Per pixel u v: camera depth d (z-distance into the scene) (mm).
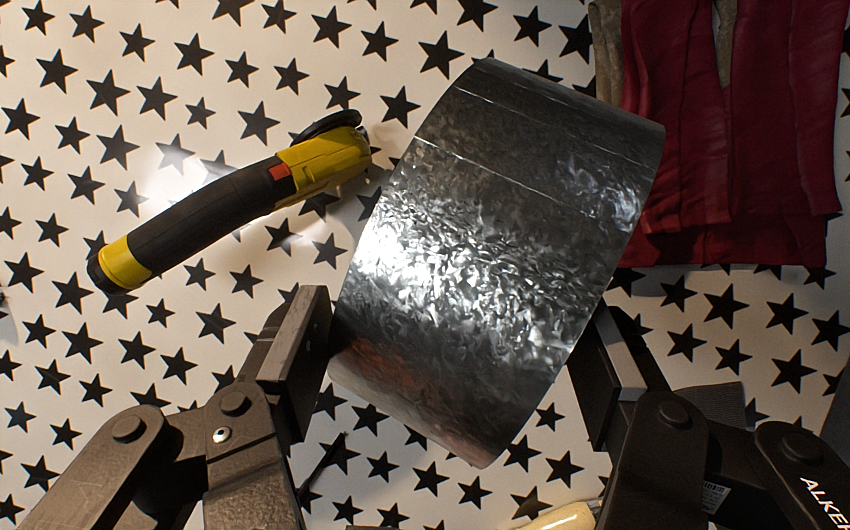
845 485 68
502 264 99
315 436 472
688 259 433
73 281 466
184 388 473
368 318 111
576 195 99
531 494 468
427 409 118
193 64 439
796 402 447
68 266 465
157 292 463
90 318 469
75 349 473
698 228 428
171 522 86
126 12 436
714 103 408
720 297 440
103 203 456
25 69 446
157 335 468
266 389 94
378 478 474
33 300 470
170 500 86
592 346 100
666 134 411
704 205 422
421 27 426
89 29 439
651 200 414
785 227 418
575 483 465
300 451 474
